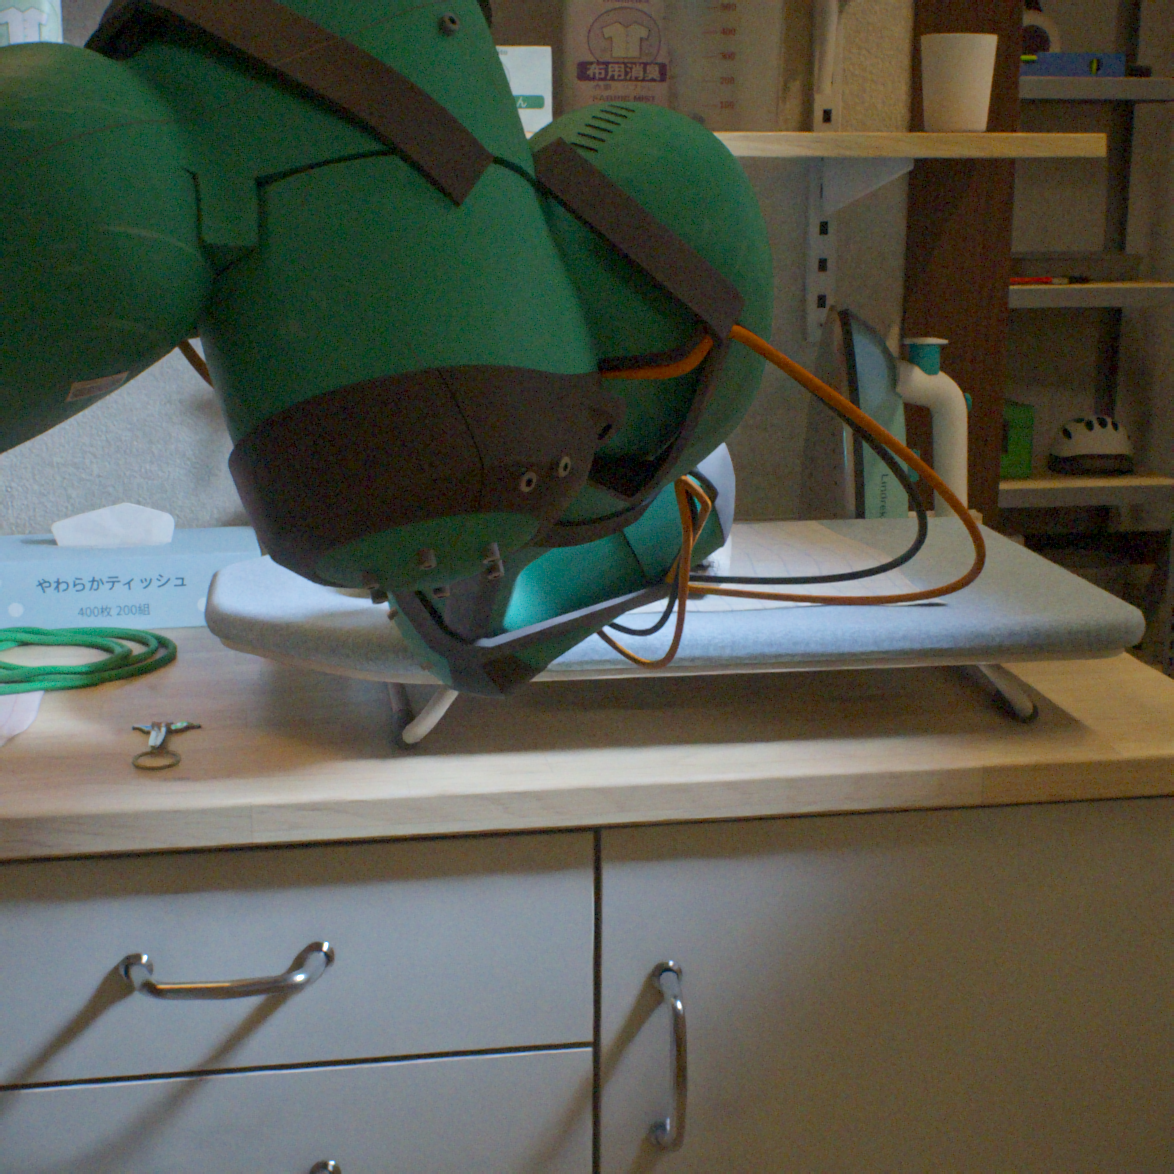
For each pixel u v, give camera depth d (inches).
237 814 45.56
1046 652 49.90
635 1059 49.20
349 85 21.36
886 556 56.32
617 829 47.74
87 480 65.71
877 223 68.38
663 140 24.47
